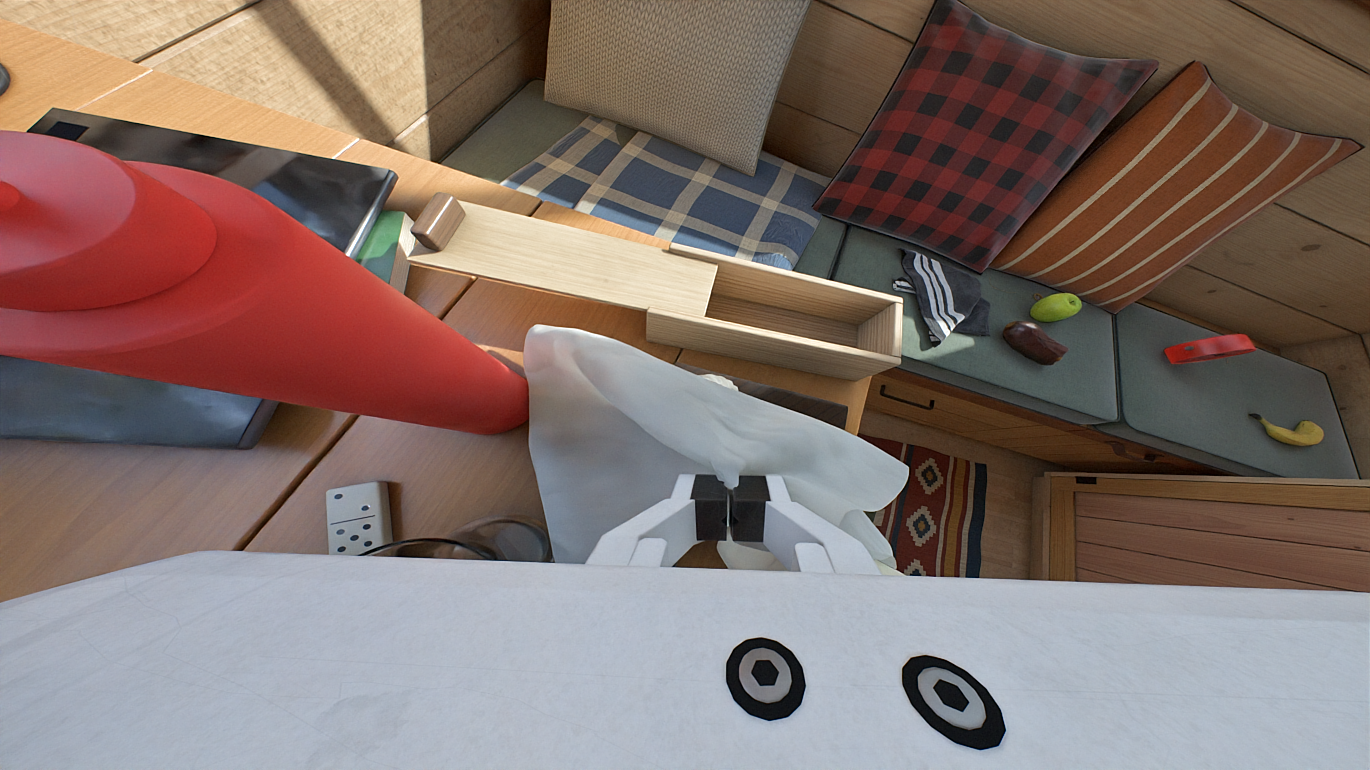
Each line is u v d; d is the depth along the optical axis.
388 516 0.178
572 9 0.529
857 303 0.245
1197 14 0.481
